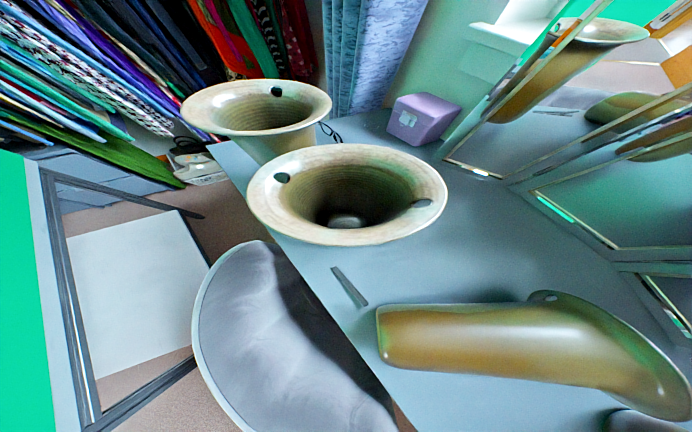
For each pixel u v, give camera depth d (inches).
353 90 19.62
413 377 11.46
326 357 15.75
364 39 14.59
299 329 18.07
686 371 11.65
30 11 17.92
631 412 10.35
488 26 12.80
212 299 13.37
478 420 10.58
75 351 13.71
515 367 8.12
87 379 13.03
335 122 23.06
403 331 9.44
